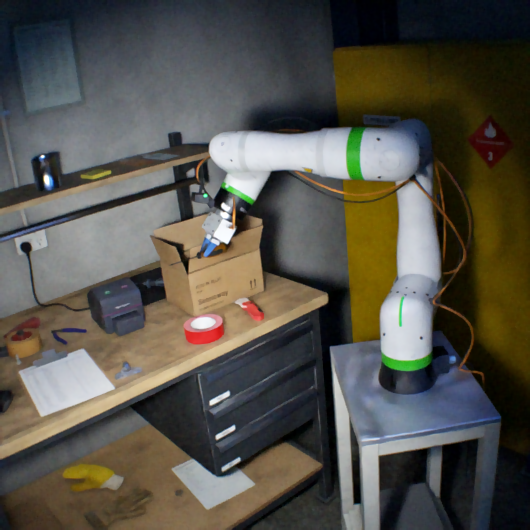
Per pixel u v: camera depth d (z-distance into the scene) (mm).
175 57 2362
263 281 2186
